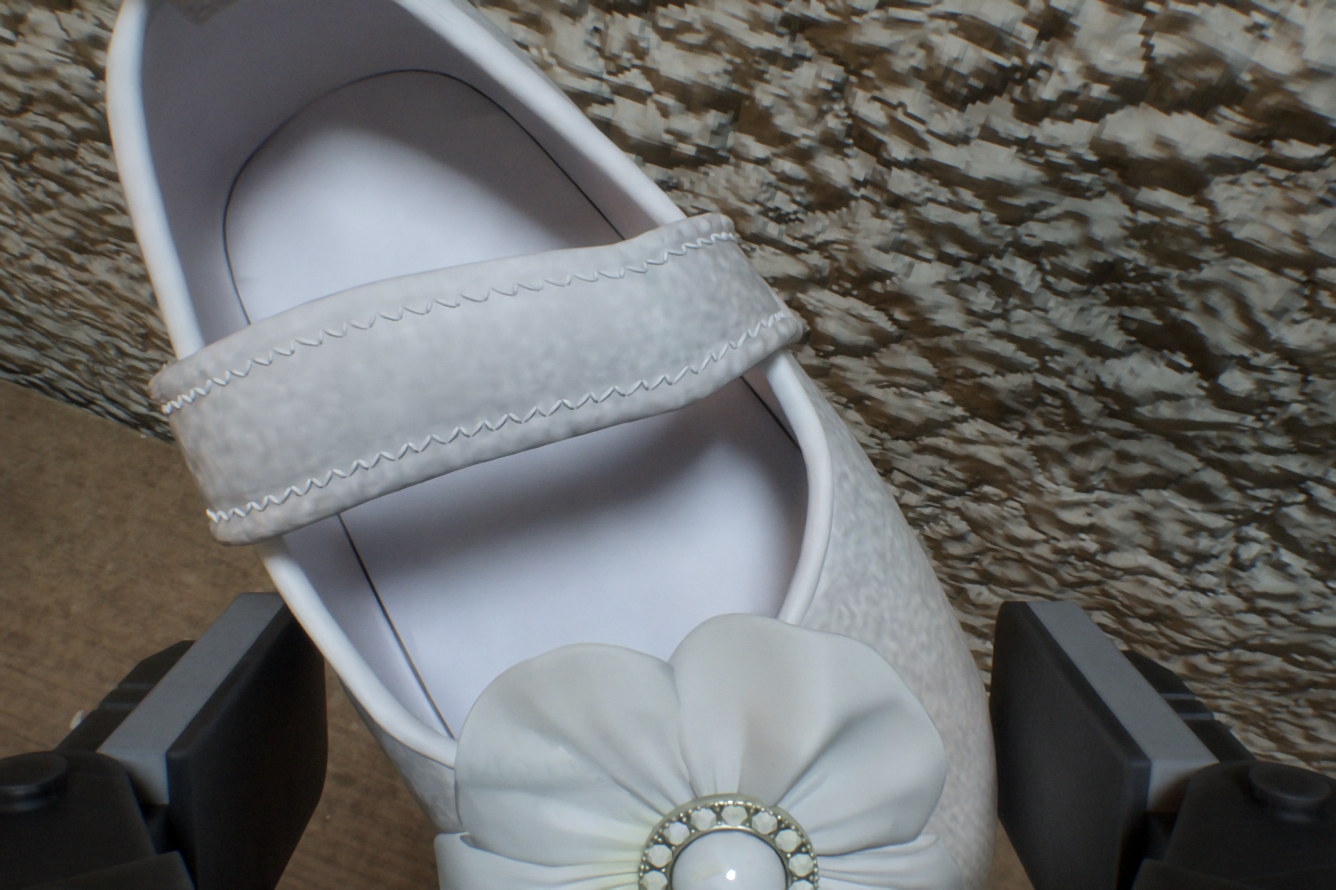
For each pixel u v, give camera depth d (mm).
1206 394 215
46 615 351
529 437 101
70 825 81
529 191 140
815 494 112
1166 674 119
